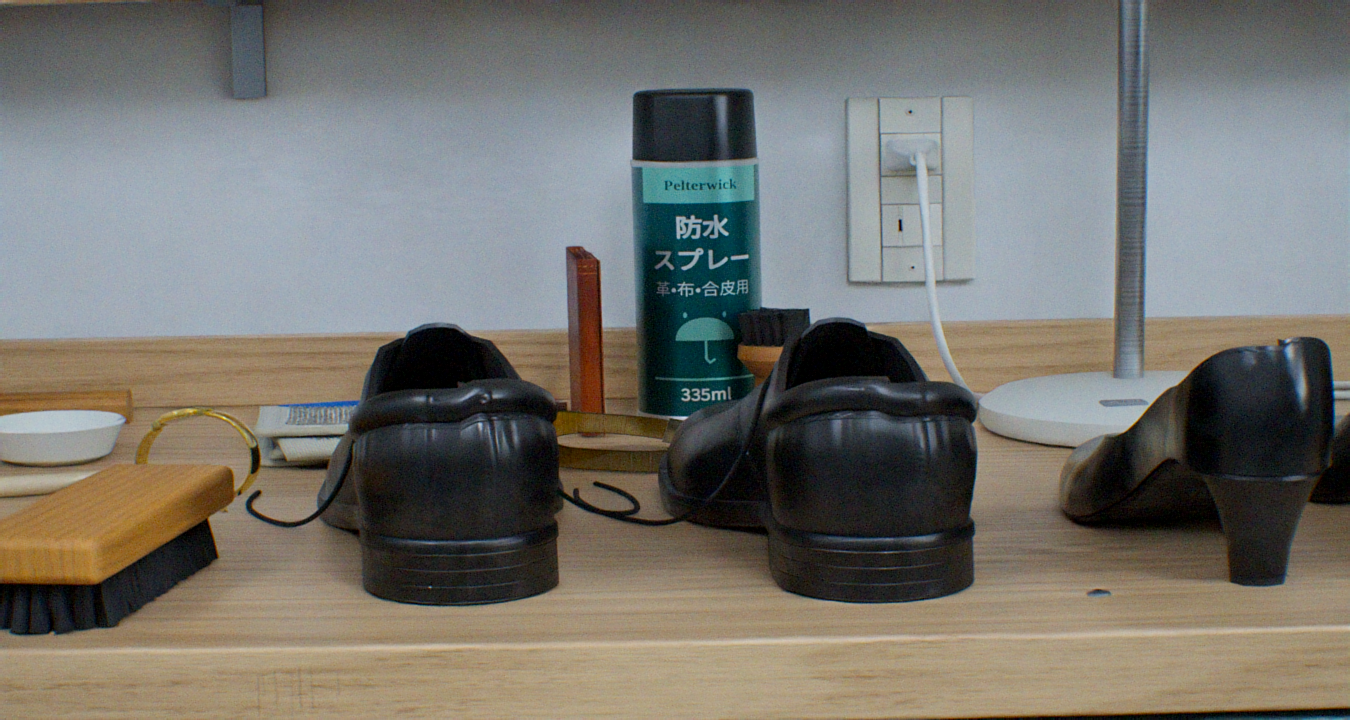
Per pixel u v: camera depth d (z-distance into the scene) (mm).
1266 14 1607
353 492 1200
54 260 1633
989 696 1004
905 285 1634
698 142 1491
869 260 1624
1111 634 1000
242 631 1027
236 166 1624
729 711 1005
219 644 1006
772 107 1617
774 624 1023
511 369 1143
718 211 1498
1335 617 1012
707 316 1505
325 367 1610
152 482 1133
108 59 1614
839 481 1048
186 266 1634
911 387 1046
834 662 1002
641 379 1533
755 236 1518
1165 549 1145
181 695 1005
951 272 1625
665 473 1277
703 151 1492
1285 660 1001
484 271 1633
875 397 1043
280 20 1610
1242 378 1039
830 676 1003
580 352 1462
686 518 1205
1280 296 1634
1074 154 1621
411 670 1003
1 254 1633
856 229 1621
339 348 1608
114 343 1608
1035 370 1608
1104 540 1167
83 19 1610
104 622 1035
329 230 1630
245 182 1625
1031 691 1004
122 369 1610
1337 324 1603
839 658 1002
